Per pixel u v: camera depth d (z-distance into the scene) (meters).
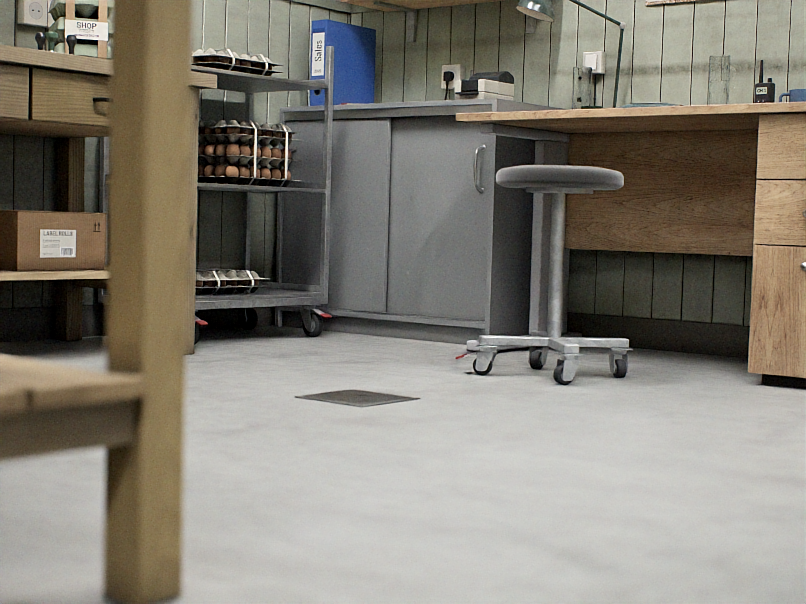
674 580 1.519
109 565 1.375
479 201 4.318
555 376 3.332
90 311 4.250
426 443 2.403
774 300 3.409
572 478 2.112
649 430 2.632
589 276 4.516
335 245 4.680
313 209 4.740
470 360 3.862
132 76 1.328
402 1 4.770
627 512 1.873
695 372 3.714
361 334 4.622
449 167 4.390
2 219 3.500
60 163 4.074
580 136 4.329
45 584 1.430
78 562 1.523
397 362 3.751
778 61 4.074
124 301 1.347
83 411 1.290
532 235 4.292
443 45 4.872
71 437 1.281
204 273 4.188
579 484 2.065
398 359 3.832
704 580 1.523
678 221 4.119
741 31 4.147
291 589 1.438
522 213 4.372
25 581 1.439
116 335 1.356
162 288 1.346
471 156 4.333
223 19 4.628
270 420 2.621
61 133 3.824
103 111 3.490
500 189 4.264
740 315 4.177
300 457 2.227
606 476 2.137
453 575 1.513
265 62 4.262
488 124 4.022
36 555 1.548
